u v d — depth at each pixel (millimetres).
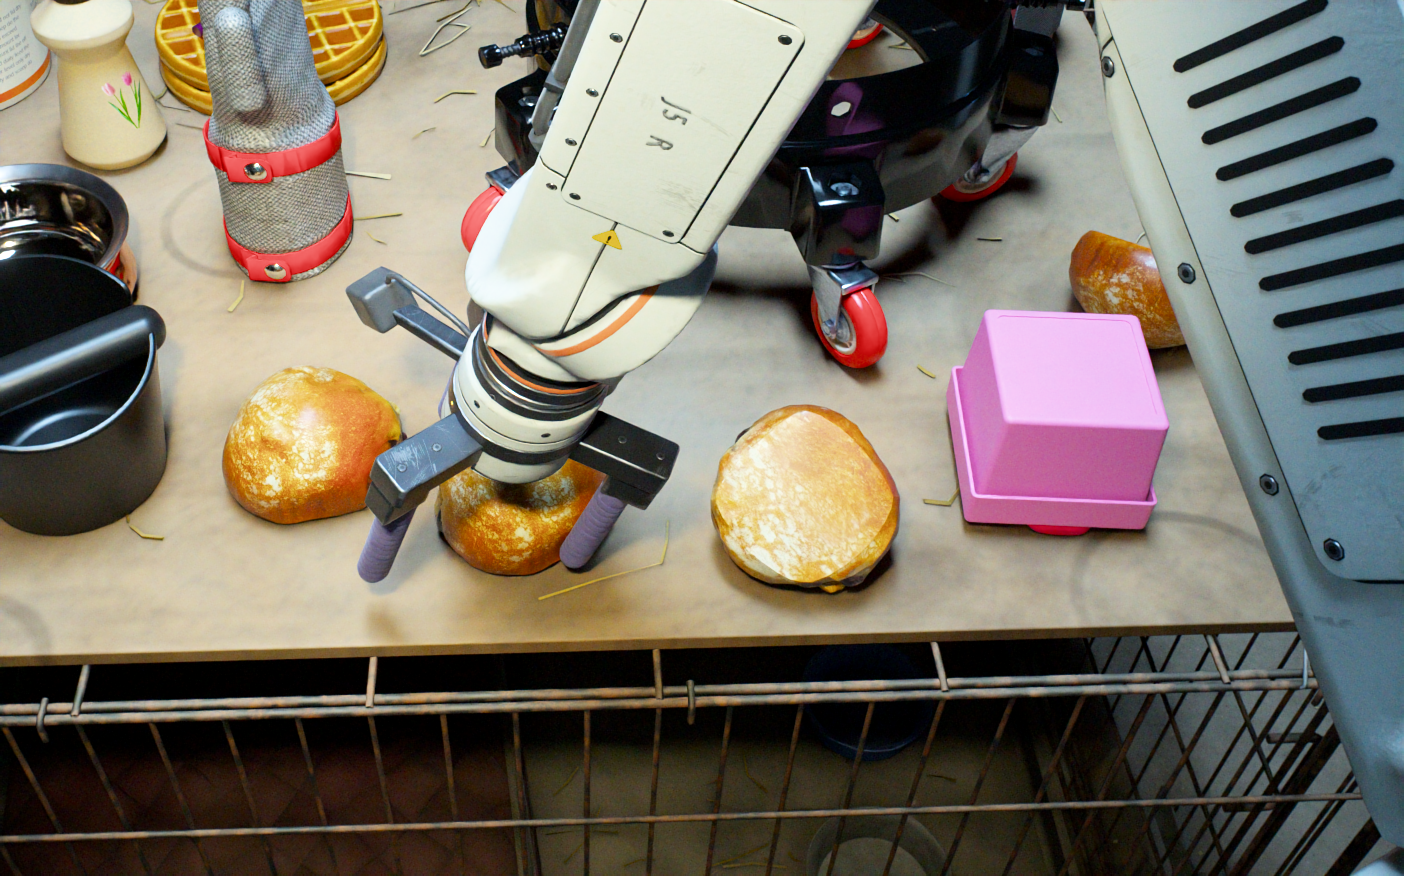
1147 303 903
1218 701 803
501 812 1446
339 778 1451
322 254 998
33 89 1158
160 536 837
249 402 848
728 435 903
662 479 702
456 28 1236
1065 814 1549
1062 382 805
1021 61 980
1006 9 918
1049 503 822
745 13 420
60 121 1076
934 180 940
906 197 933
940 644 1685
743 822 1522
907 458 891
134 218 1048
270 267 977
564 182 520
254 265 979
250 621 798
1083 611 810
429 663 1572
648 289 577
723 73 445
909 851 1495
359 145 1115
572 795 1542
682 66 447
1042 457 802
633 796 1542
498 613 804
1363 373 244
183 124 1131
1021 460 805
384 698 780
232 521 849
